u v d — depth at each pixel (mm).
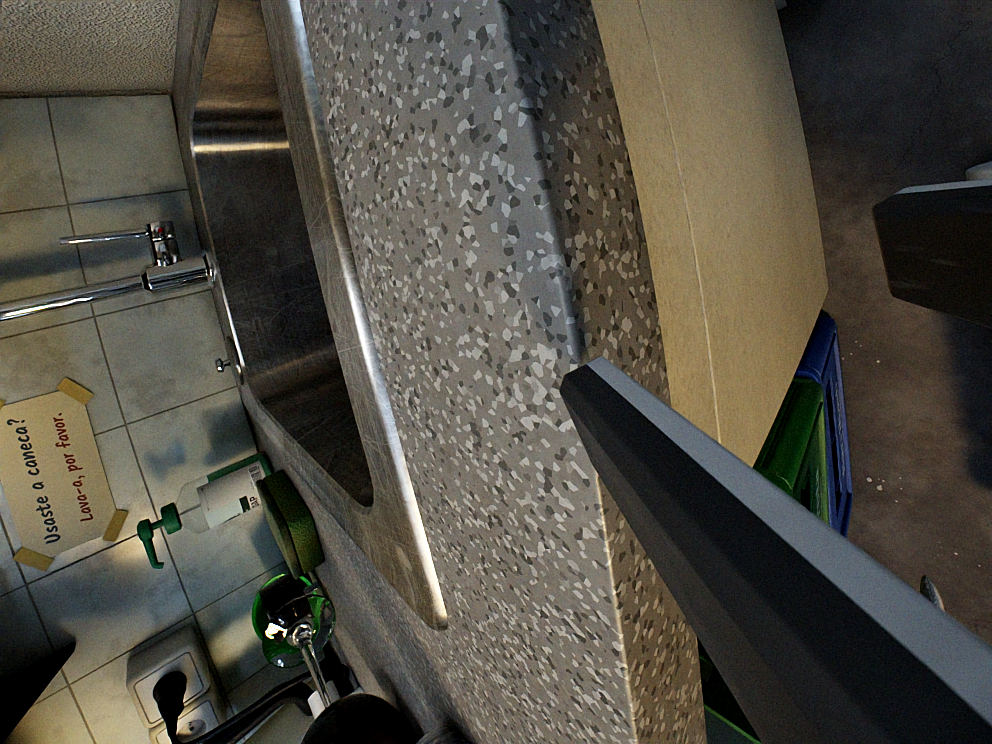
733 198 277
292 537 336
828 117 613
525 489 98
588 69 91
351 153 135
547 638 104
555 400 85
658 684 90
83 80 458
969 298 51
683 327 201
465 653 151
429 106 98
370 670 329
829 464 516
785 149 431
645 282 97
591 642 89
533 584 104
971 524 540
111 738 415
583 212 83
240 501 448
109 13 359
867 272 610
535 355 87
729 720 415
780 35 521
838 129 606
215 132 452
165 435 500
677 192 212
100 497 447
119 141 500
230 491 446
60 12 337
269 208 499
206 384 538
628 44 196
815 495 467
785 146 434
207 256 479
